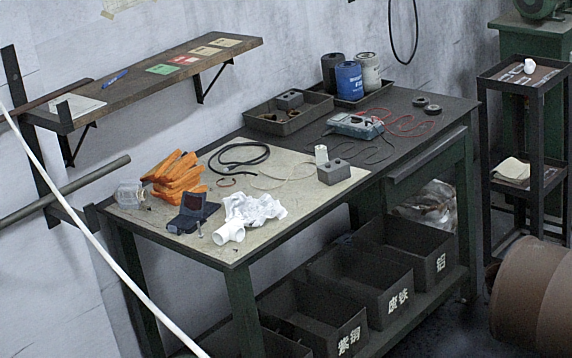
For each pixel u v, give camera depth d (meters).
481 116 3.005
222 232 2.124
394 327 2.768
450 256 2.986
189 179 2.395
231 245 2.134
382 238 3.229
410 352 2.881
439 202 3.560
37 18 2.206
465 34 3.862
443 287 2.937
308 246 3.309
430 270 2.899
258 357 2.228
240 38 2.565
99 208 2.440
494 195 3.819
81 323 2.236
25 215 1.987
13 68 1.914
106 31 2.391
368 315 2.763
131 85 2.296
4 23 1.874
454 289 2.972
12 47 1.899
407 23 3.495
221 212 2.307
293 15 2.968
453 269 3.025
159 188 2.401
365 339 2.684
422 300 2.885
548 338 2.533
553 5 3.149
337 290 2.825
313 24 3.057
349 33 3.222
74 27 2.305
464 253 3.016
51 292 2.140
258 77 2.904
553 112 3.311
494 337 2.733
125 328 2.685
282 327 2.668
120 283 2.632
